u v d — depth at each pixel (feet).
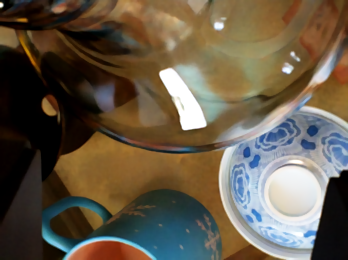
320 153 1.318
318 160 1.317
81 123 1.724
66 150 1.759
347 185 0.318
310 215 1.319
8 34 2.471
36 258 0.345
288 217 1.335
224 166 1.441
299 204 1.341
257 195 1.373
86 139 1.734
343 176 0.331
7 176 0.290
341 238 0.300
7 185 0.289
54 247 2.767
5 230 0.270
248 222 1.446
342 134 1.347
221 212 2.329
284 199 1.350
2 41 2.486
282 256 1.431
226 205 1.453
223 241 2.348
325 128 1.346
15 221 0.287
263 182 1.362
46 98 2.410
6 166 0.296
